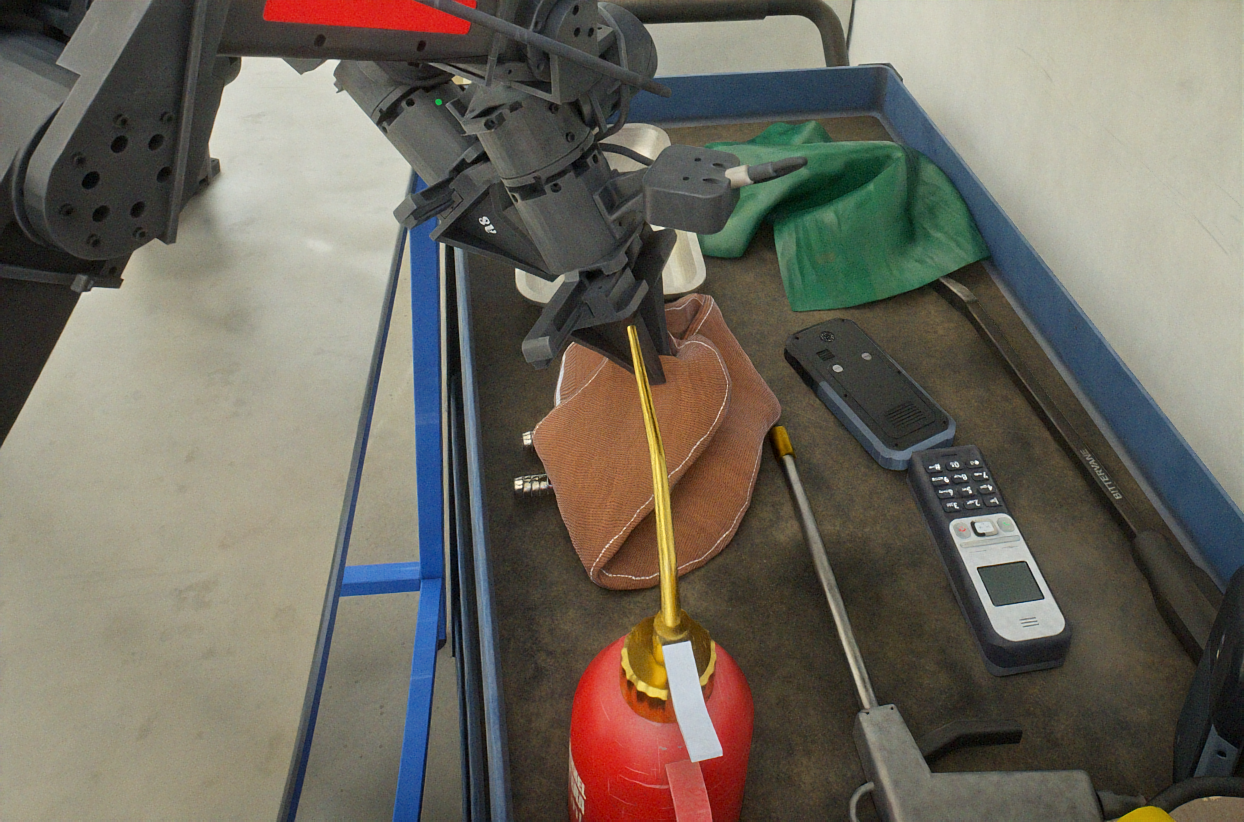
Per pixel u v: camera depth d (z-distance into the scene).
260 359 0.725
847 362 0.804
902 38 1.250
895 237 0.928
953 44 1.132
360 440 0.684
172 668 0.542
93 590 0.574
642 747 0.486
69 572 0.582
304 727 0.529
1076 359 0.830
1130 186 0.859
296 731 0.521
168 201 0.391
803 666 0.614
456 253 0.843
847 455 0.750
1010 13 1.022
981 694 0.609
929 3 1.182
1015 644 0.611
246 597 0.577
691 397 0.684
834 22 1.168
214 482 0.638
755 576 0.662
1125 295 0.870
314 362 0.727
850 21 1.399
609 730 0.493
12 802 0.498
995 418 0.794
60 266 0.382
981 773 0.549
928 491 0.701
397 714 1.363
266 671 0.544
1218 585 0.684
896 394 0.781
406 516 1.616
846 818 0.546
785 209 0.976
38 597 0.570
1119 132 0.870
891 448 0.738
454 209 0.736
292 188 0.892
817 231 0.915
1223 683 0.510
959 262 0.918
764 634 0.629
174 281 0.783
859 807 0.551
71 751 0.511
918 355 0.843
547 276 0.763
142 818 0.490
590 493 0.654
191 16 0.378
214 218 0.849
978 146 1.088
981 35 1.075
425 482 1.318
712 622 0.633
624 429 0.684
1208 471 0.696
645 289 0.654
